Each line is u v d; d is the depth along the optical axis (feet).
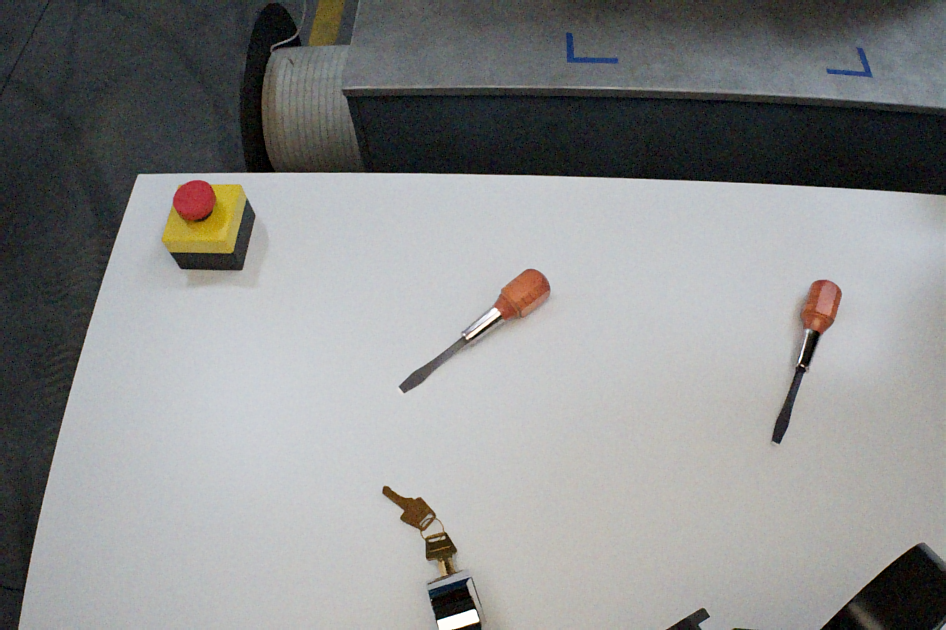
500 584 1.984
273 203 2.610
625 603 1.944
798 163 3.071
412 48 2.867
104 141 6.239
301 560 2.032
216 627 1.946
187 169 6.028
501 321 2.301
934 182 3.099
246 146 3.797
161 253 2.533
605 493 2.090
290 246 2.521
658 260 2.438
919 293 2.341
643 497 2.079
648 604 1.939
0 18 7.261
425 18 2.947
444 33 2.900
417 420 2.216
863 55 2.788
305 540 2.058
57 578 2.011
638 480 2.103
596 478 2.112
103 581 2.008
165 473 2.162
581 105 2.860
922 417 2.140
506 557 2.018
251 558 2.037
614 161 3.137
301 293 2.434
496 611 1.950
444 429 2.199
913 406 2.158
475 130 3.011
